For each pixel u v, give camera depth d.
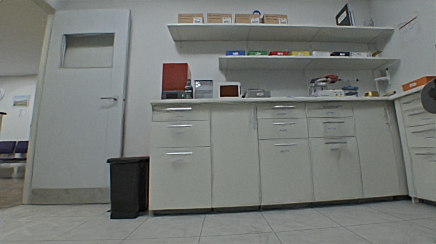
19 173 3.944
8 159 3.502
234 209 1.362
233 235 0.956
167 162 1.328
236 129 1.392
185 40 2.059
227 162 1.351
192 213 1.335
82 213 1.363
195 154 1.348
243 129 1.395
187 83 1.475
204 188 1.314
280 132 1.406
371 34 2.024
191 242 0.890
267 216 1.222
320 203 1.400
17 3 2.261
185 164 1.333
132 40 2.038
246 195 1.321
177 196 1.295
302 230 0.980
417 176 1.283
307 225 1.043
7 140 4.044
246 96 1.496
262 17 1.967
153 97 1.950
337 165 1.390
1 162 3.655
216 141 1.370
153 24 2.082
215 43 2.084
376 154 1.420
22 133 4.088
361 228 0.960
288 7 2.211
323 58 1.844
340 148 1.412
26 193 1.659
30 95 4.234
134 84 1.961
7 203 1.655
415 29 1.730
